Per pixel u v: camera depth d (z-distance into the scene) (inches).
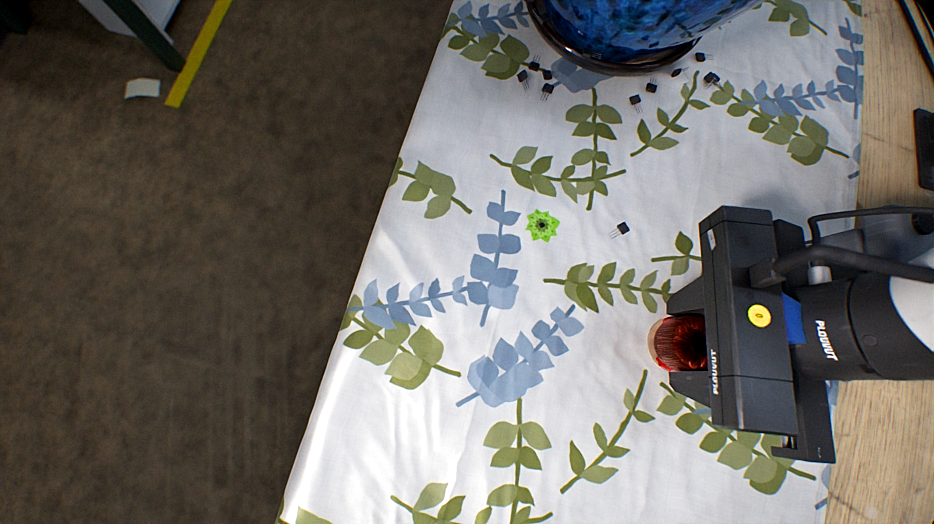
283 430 42.44
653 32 11.99
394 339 13.49
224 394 43.05
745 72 15.82
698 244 14.33
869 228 10.19
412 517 12.41
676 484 12.72
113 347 43.82
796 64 15.95
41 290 44.94
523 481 12.66
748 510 12.59
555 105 15.31
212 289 45.30
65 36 51.75
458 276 13.95
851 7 16.62
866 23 16.52
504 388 13.22
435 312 13.69
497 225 14.34
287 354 44.02
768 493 12.70
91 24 52.16
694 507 12.59
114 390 42.91
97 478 41.11
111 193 47.40
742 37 16.15
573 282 13.98
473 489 12.60
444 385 13.22
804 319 8.80
